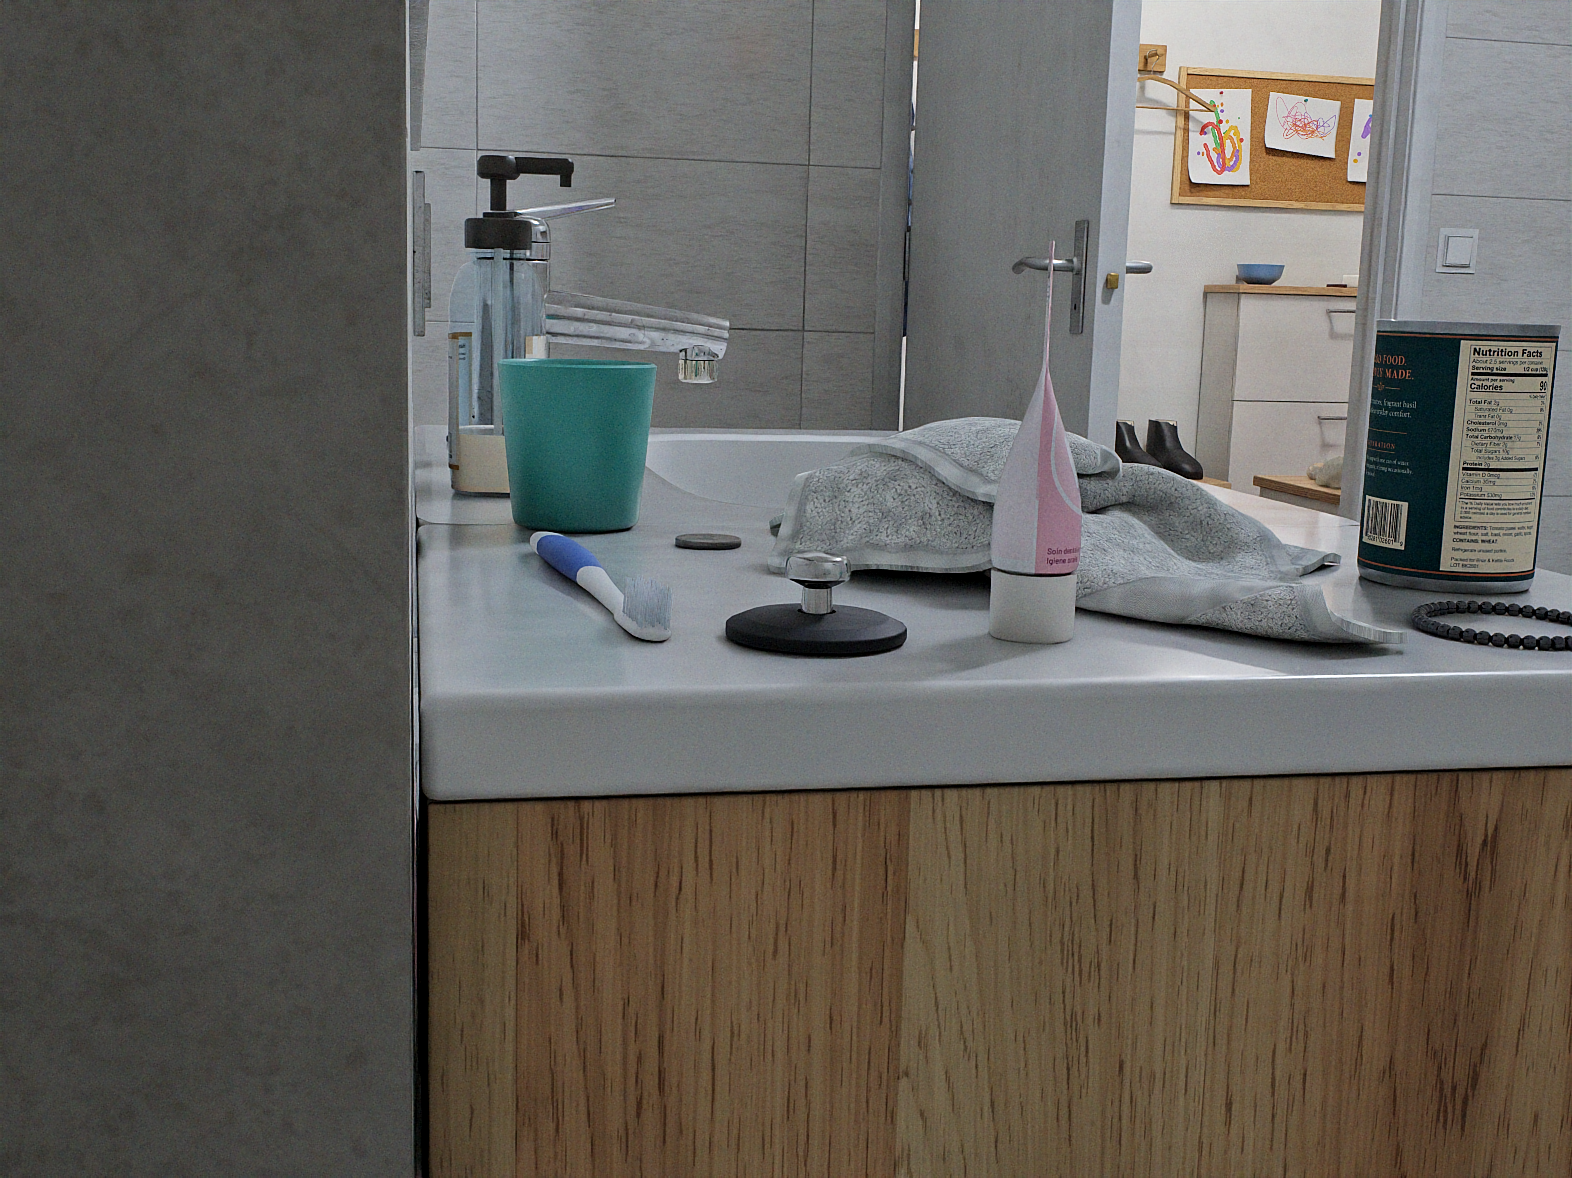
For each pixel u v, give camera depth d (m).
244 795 0.424
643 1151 0.483
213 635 0.416
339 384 0.412
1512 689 0.511
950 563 0.626
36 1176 0.429
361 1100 0.443
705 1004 0.479
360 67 0.401
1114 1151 0.515
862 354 3.249
